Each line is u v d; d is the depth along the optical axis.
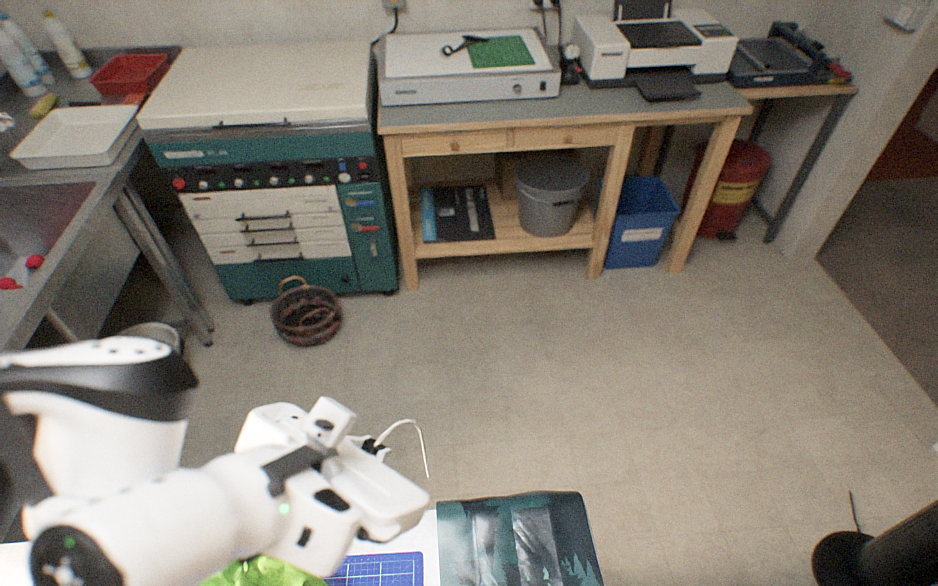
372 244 2.199
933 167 3.224
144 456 0.415
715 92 2.042
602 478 1.904
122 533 0.344
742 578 1.666
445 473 1.930
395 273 2.437
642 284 2.581
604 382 2.190
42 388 0.379
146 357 0.417
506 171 2.566
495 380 2.209
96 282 1.650
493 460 1.961
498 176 2.731
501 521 0.924
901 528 1.424
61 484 0.398
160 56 2.261
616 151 2.084
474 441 2.017
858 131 2.183
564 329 2.393
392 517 0.492
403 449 2.000
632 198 2.676
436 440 2.023
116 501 0.363
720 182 2.558
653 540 1.752
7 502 1.412
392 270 2.393
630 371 2.226
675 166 2.960
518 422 2.069
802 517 1.793
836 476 1.890
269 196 2.054
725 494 1.854
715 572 1.680
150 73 2.127
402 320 2.452
